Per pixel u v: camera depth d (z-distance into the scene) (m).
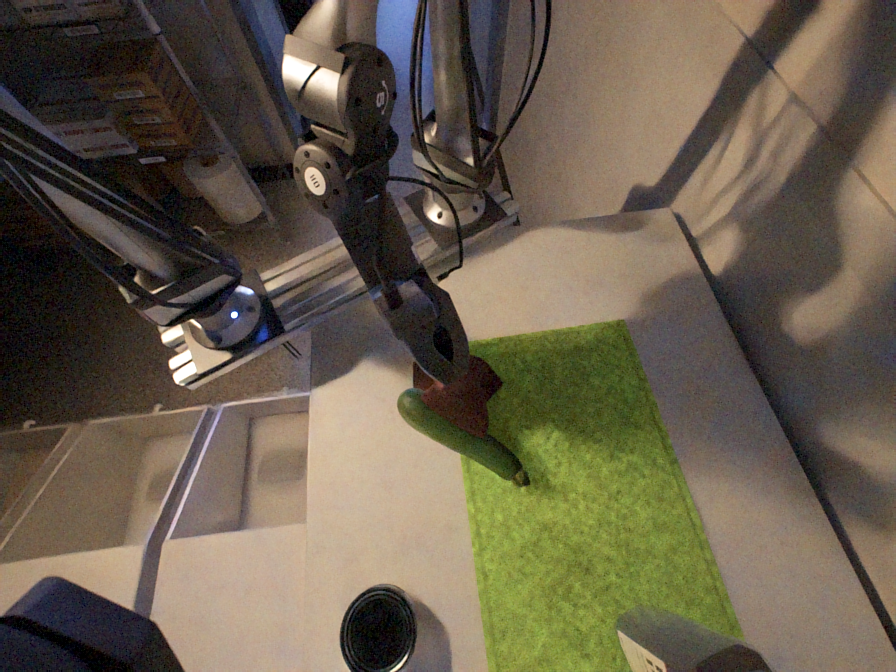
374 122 0.314
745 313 0.595
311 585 0.466
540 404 0.547
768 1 0.496
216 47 1.554
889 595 0.443
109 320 1.807
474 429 0.491
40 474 0.917
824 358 0.483
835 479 0.488
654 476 0.501
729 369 0.564
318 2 0.277
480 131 0.548
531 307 0.621
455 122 0.492
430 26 0.403
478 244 0.679
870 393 0.436
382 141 0.349
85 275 1.926
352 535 0.488
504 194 0.674
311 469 0.525
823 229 0.458
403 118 2.354
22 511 0.869
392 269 0.374
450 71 0.432
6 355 1.747
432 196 0.641
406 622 0.423
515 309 0.620
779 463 0.506
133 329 1.781
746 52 0.529
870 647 0.422
